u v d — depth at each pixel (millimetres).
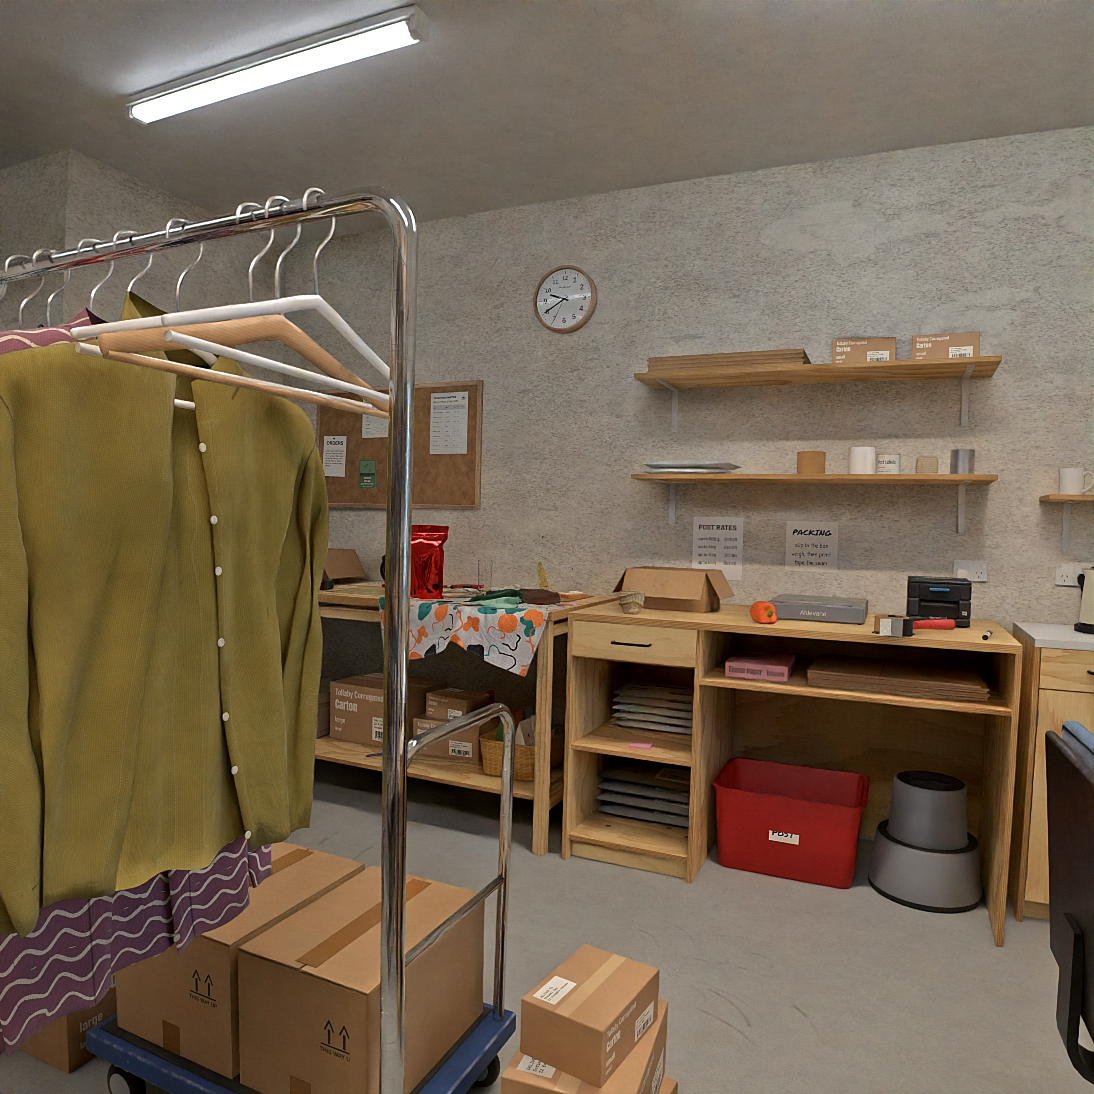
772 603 2724
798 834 2639
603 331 3457
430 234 3820
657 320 3355
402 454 752
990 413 2836
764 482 3122
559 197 3508
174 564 884
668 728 2974
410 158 3151
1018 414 2798
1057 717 2324
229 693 966
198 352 905
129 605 830
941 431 2906
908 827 2527
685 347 3306
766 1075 1681
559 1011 1276
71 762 791
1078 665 2299
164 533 854
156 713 861
